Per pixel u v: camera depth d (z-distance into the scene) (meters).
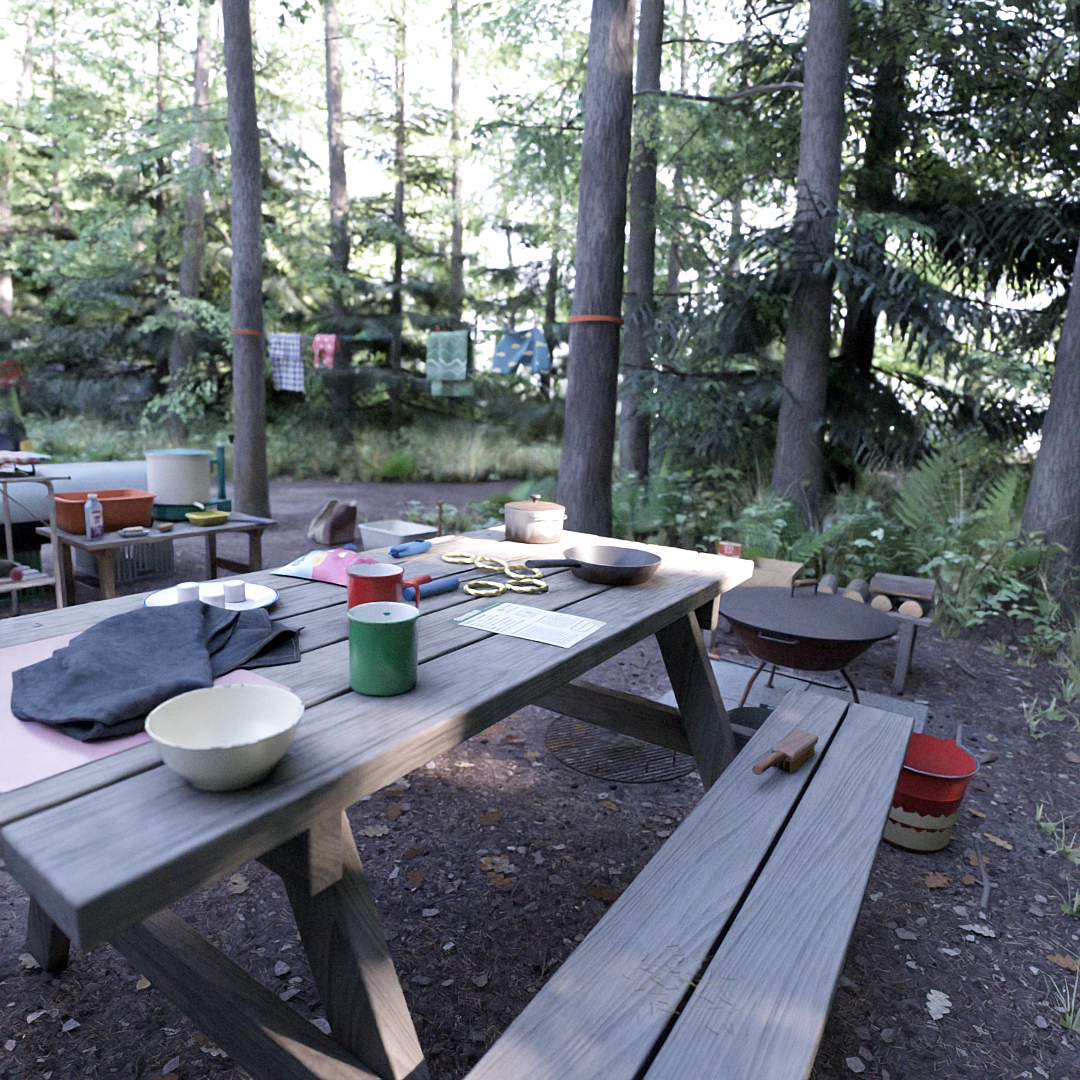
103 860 0.481
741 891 0.921
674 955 0.801
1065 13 4.387
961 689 2.898
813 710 1.524
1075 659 3.005
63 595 3.276
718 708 1.471
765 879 0.946
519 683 0.856
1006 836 1.830
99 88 24.501
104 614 1.018
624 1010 0.721
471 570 1.440
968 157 6.663
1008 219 5.442
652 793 1.993
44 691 0.705
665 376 5.958
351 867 0.691
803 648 2.265
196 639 0.835
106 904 0.452
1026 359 8.072
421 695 0.801
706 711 1.484
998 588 4.401
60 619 0.984
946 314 5.154
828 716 1.495
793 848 1.019
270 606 1.107
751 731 1.498
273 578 1.278
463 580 1.290
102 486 3.615
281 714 0.657
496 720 0.823
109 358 16.044
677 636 1.499
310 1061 0.681
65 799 0.555
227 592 1.099
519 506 1.732
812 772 1.269
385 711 0.754
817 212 4.744
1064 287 6.071
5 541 3.283
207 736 0.643
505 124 4.977
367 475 9.904
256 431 5.449
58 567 2.808
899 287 4.362
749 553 4.633
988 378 8.775
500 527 1.948
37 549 3.437
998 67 4.429
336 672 0.854
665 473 6.877
